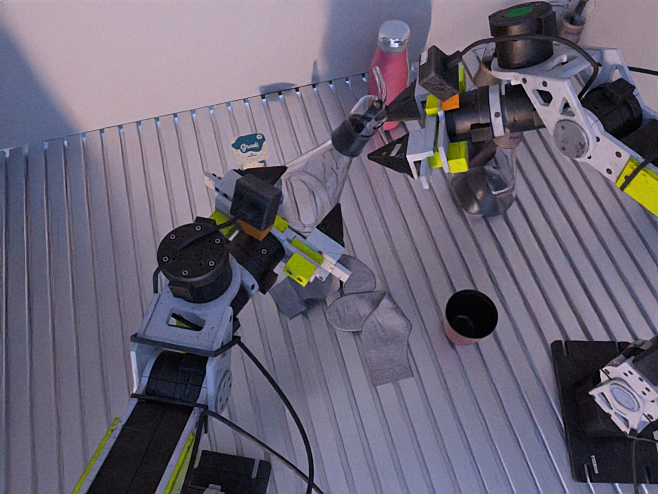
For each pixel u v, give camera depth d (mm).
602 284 910
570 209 977
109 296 892
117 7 844
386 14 1010
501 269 920
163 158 1038
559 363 835
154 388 485
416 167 608
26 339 857
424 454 782
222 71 1017
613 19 1037
